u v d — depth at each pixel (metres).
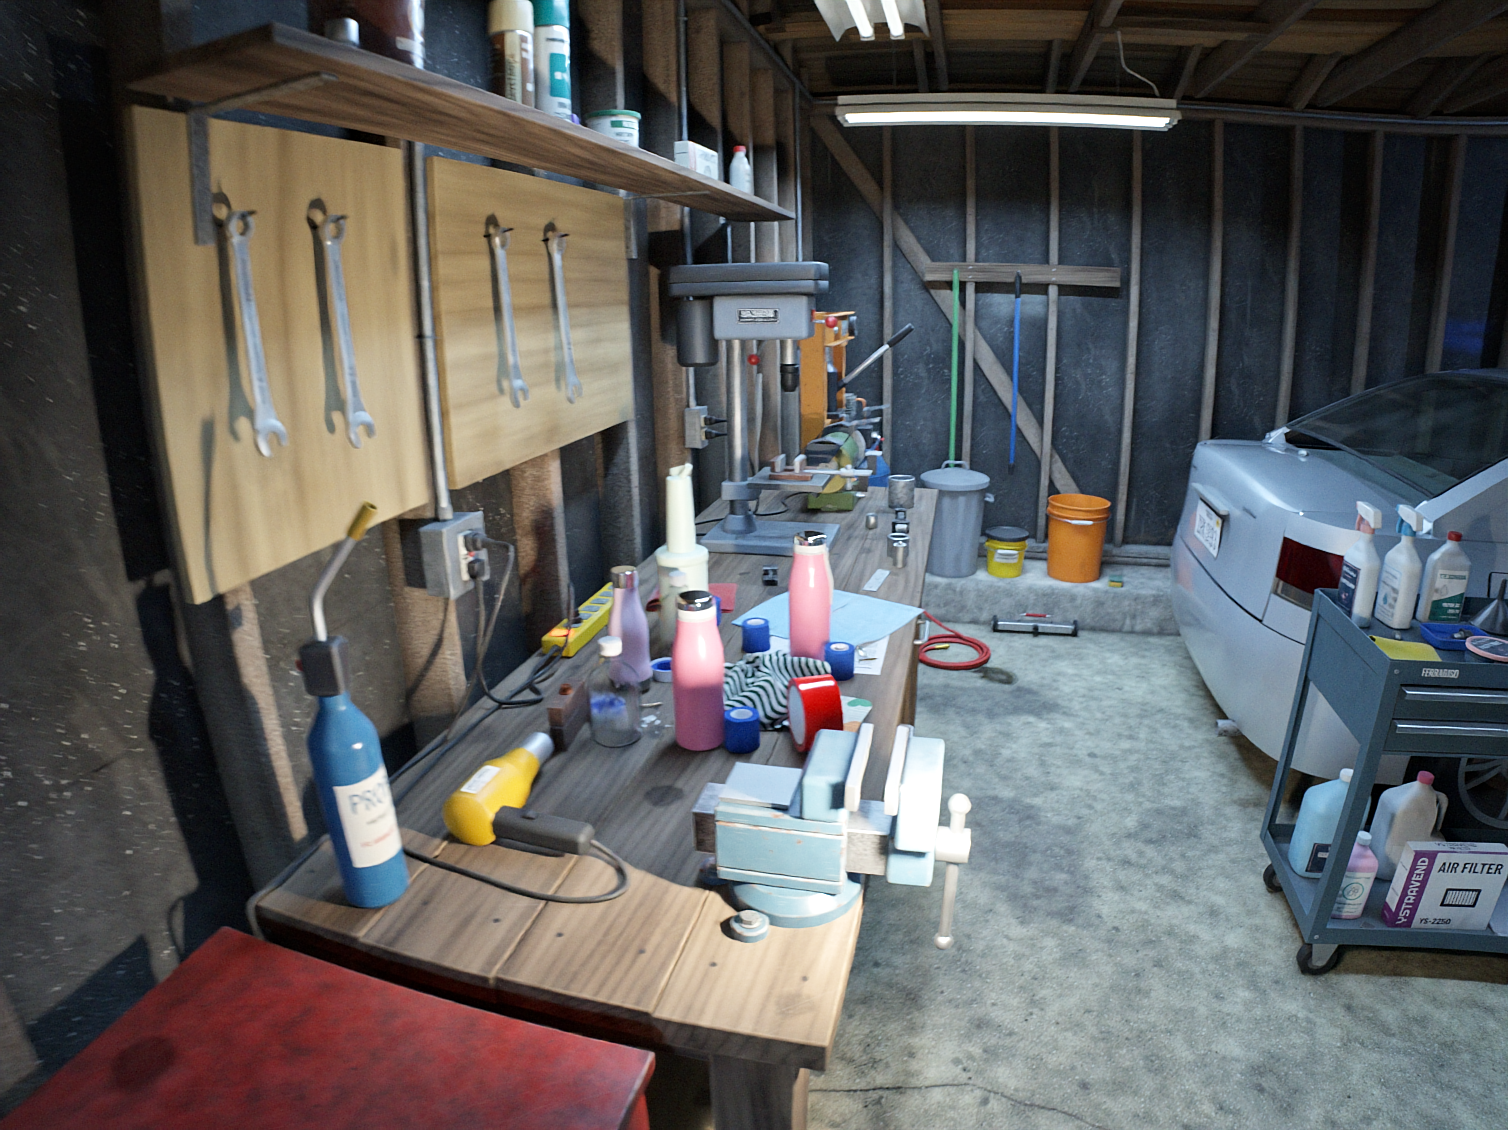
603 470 2.032
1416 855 1.602
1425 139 3.313
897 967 1.926
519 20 1.056
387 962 0.805
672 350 2.324
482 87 1.402
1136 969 1.838
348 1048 0.661
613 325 1.809
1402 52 2.544
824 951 0.806
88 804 0.758
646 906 0.878
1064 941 1.963
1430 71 3.069
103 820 0.776
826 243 4.242
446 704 1.329
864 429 3.470
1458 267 3.430
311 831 1.114
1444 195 3.346
